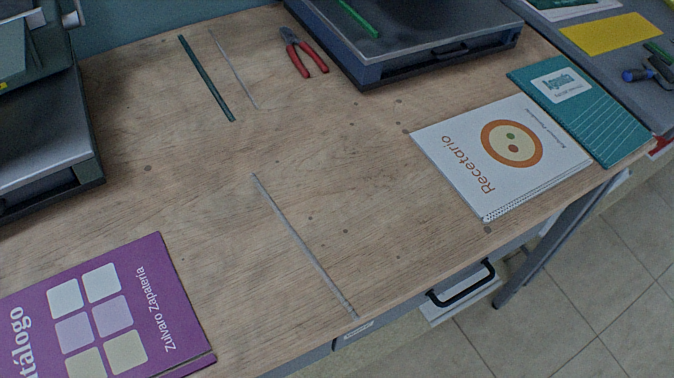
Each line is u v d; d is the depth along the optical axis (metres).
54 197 0.632
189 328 0.564
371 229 0.690
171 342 0.549
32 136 0.620
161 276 0.603
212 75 0.867
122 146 0.740
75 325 0.541
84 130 0.637
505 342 1.529
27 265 0.586
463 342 1.519
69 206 0.657
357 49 0.808
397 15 0.894
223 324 0.578
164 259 0.619
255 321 0.586
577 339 1.550
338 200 0.716
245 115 0.808
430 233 0.695
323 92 0.863
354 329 0.714
